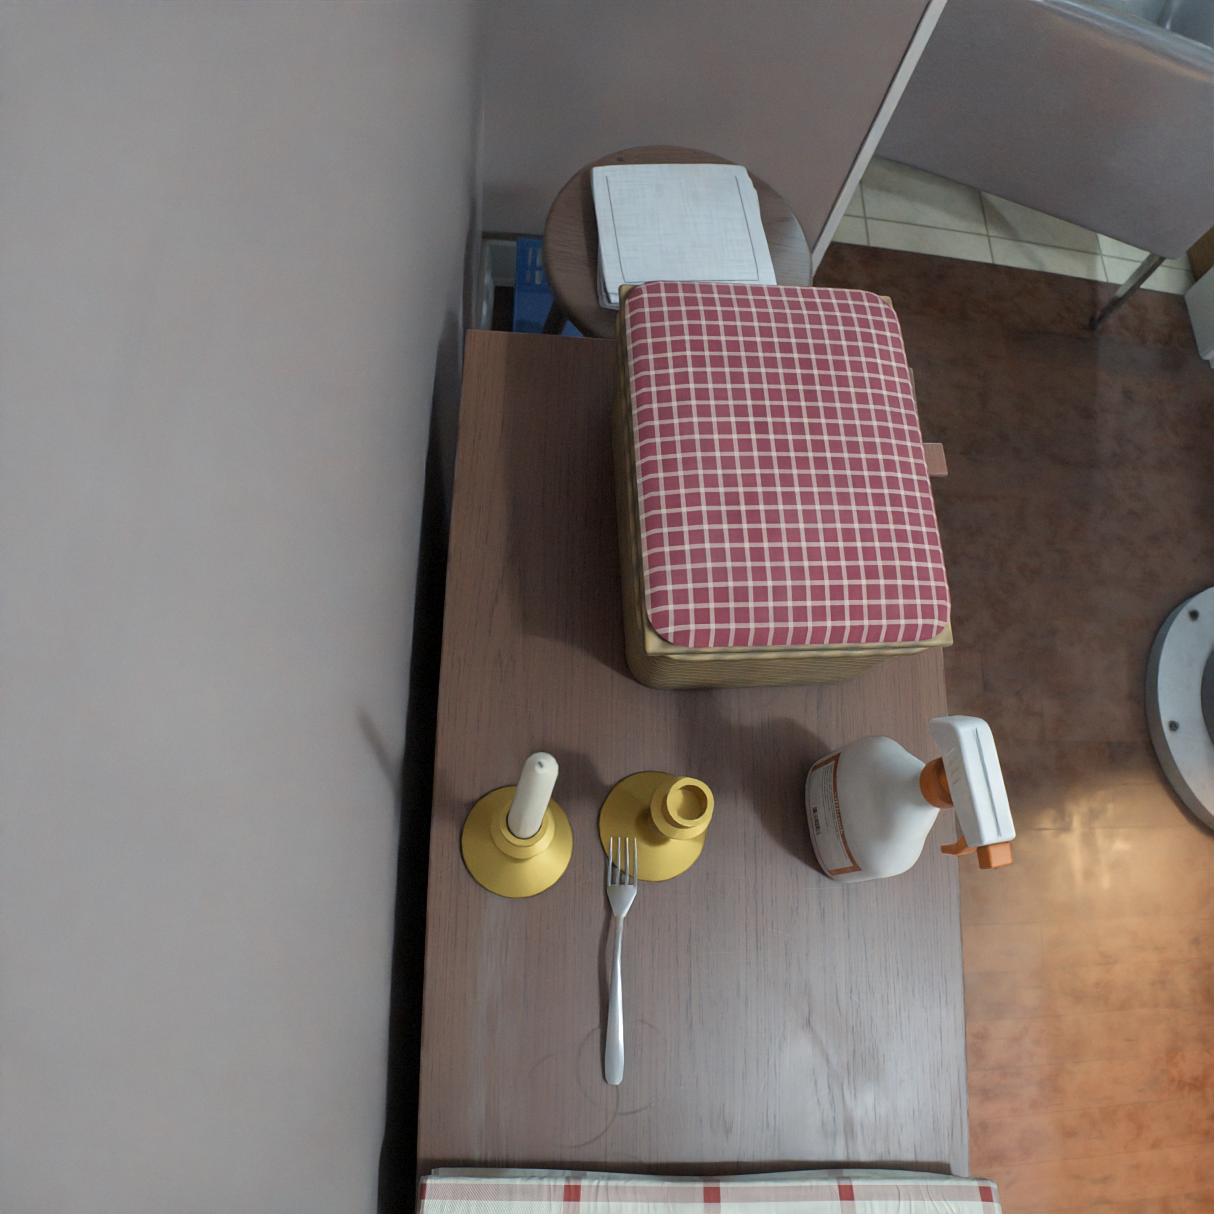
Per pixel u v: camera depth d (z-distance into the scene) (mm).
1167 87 1487
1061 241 2202
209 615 262
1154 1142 1581
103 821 190
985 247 2160
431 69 718
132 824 207
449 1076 728
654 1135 731
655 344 745
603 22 1376
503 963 760
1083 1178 1549
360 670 564
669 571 689
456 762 805
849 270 2083
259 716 324
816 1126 747
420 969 1145
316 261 370
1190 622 1866
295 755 387
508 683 832
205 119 223
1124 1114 1592
